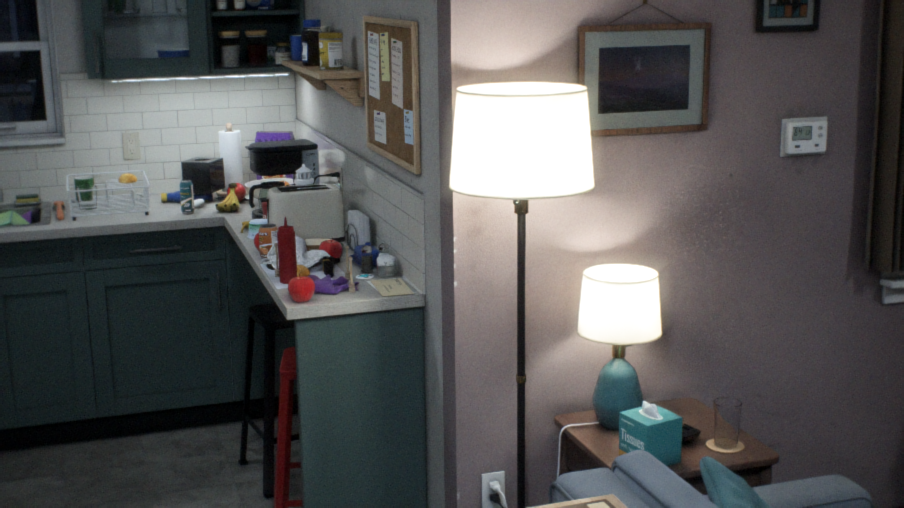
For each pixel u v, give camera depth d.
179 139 5.166
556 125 2.820
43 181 5.029
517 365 3.119
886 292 3.671
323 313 3.427
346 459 3.574
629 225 3.356
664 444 3.005
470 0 3.066
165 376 4.804
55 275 4.574
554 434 3.432
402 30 3.470
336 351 3.487
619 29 3.196
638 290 3.122
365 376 3.533
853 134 3.521
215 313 4.802
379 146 3.851
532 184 2.825
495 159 2.831
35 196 4.964
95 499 4.264
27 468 4.542
